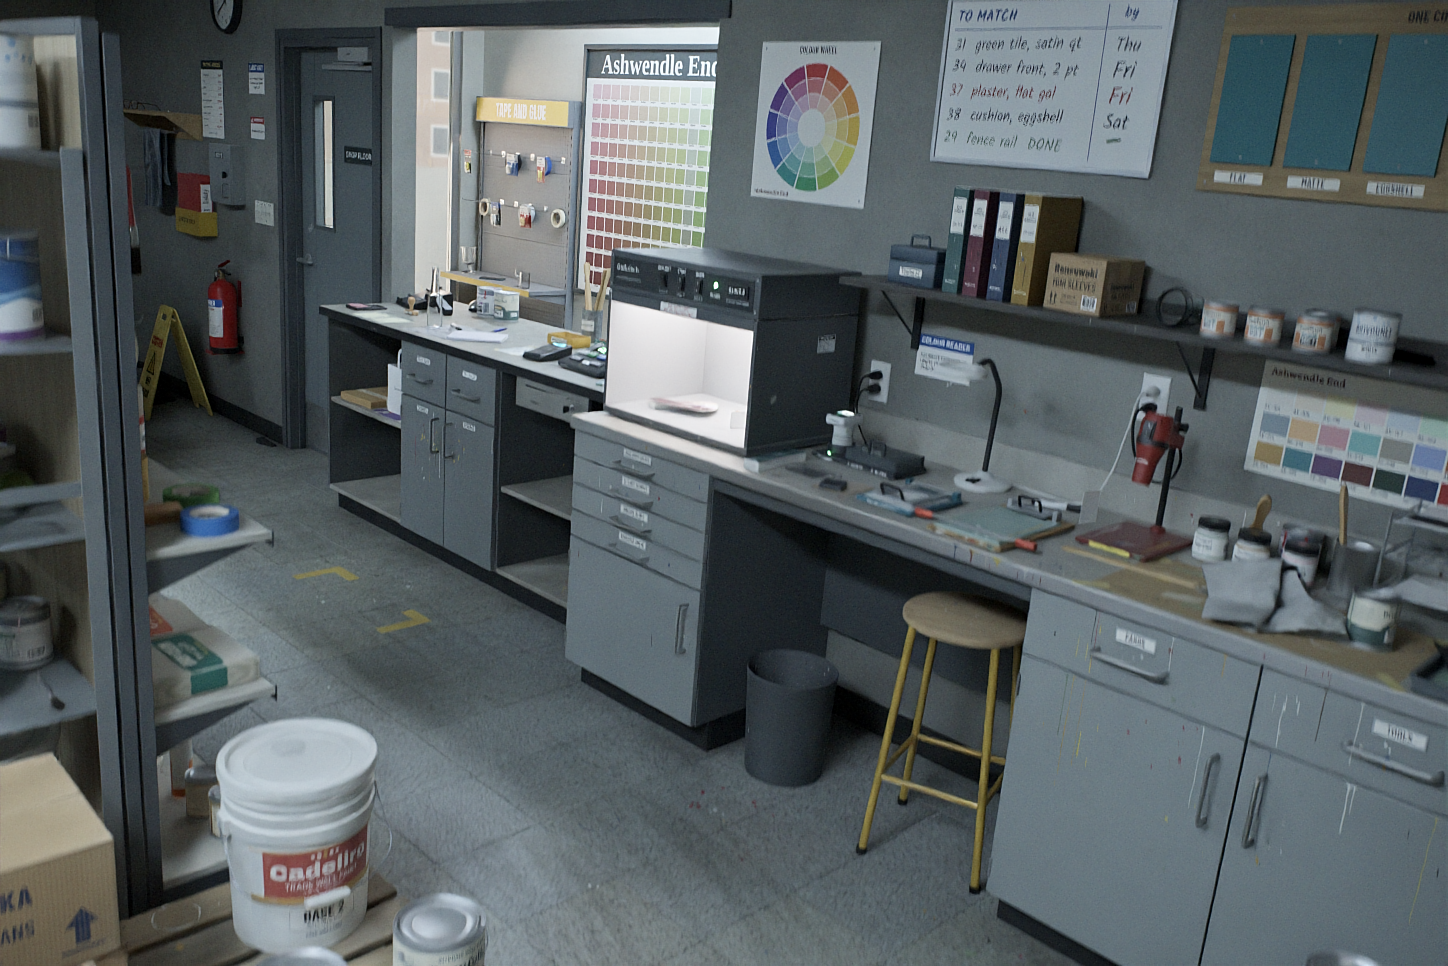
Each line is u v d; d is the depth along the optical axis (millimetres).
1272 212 2746
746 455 3348
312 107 5972
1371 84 2557
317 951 2142
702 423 3600
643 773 3460
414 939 2198
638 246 7246
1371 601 2283
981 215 3015
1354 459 2690
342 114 5782
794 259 3780
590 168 7465
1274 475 2819
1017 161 3176
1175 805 2471
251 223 6463
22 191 2461
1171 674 2439
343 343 5402
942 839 3242
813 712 3377
